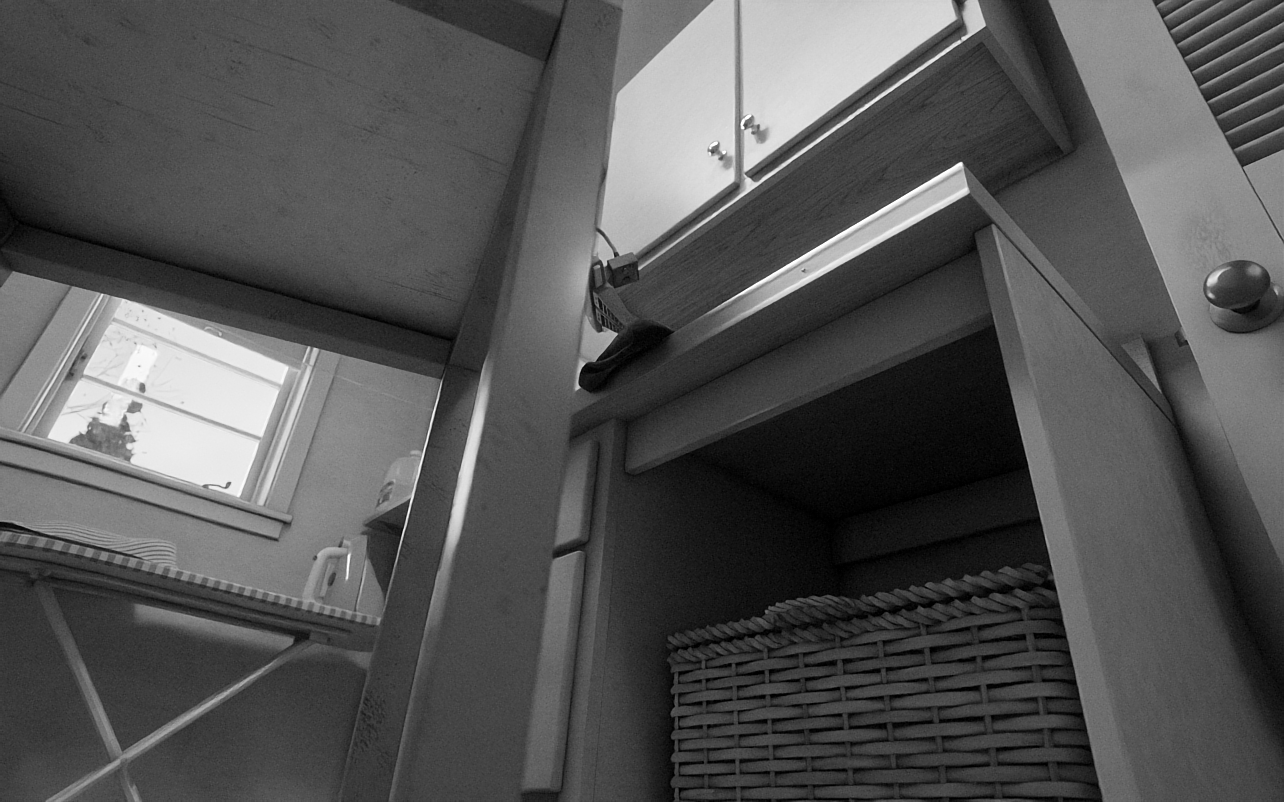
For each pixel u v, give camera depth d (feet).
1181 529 2.411
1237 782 1.784
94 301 7.332
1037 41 4.423
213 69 1.719
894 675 2.076
